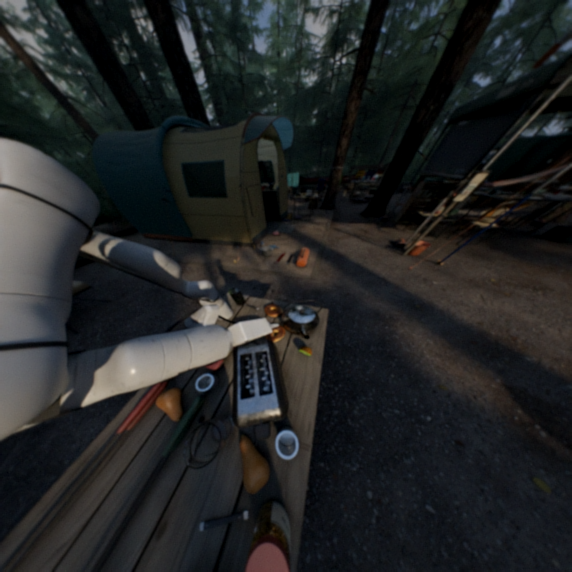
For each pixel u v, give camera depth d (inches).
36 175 5.90
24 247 4.89
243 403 14.31
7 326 3.79
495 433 33.68
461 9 173.98
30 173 5.76
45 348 3.94
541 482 28.38
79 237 6.68
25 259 4.78
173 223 113.46
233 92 310.18
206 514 13.17
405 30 237.91
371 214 164.47
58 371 3.86
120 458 15.95
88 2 185.67
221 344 7.83
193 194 94.47
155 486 14.45
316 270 87.00
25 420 3.28
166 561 11.66
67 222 6.28
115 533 11.83
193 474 14.92
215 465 15.32
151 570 11.42
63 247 5.88
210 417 18.29
